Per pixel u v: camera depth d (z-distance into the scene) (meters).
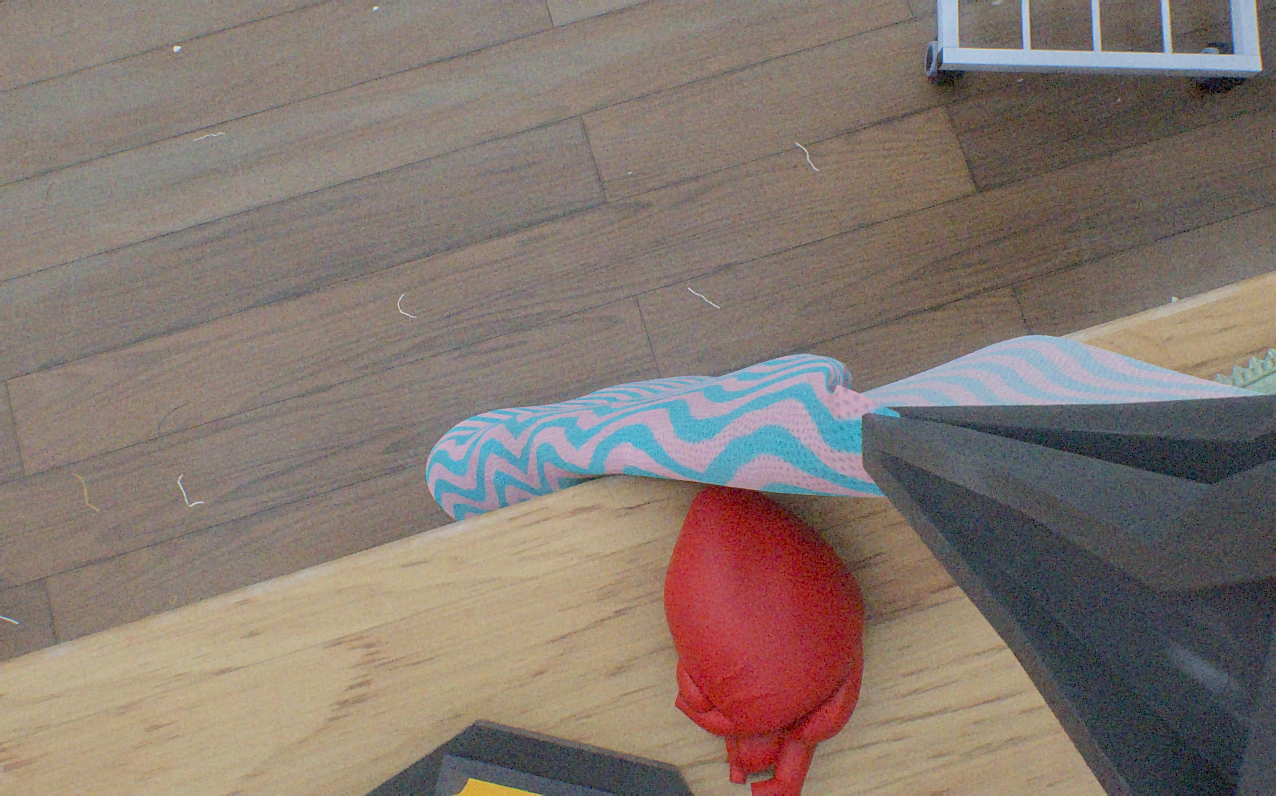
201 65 1.300
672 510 0.314
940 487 0.157
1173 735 0.133
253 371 1.235
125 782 0.301
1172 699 0.132
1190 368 0.321
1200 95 1.293
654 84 1.295
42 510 1.208
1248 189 1.272
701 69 1.299
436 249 1.260
